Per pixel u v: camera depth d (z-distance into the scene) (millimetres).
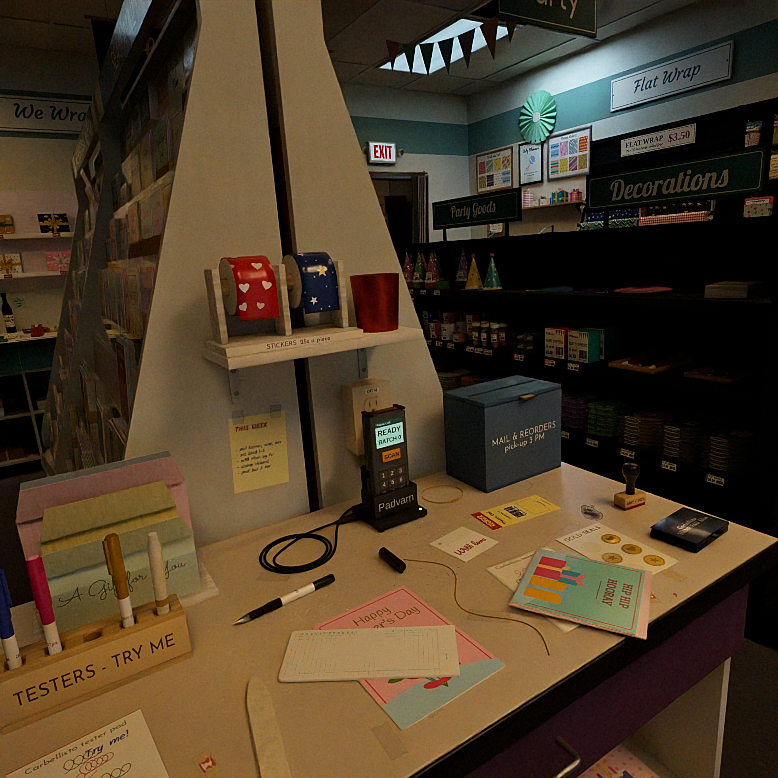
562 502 899
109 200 1757
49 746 498
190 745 490
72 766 467
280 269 762
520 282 3053
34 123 4108
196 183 766
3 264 4100
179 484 723
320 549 803
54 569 606
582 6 2693
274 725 499
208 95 755
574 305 2773
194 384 810
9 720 514
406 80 5388
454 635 601
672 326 2360
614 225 4518
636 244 2431
